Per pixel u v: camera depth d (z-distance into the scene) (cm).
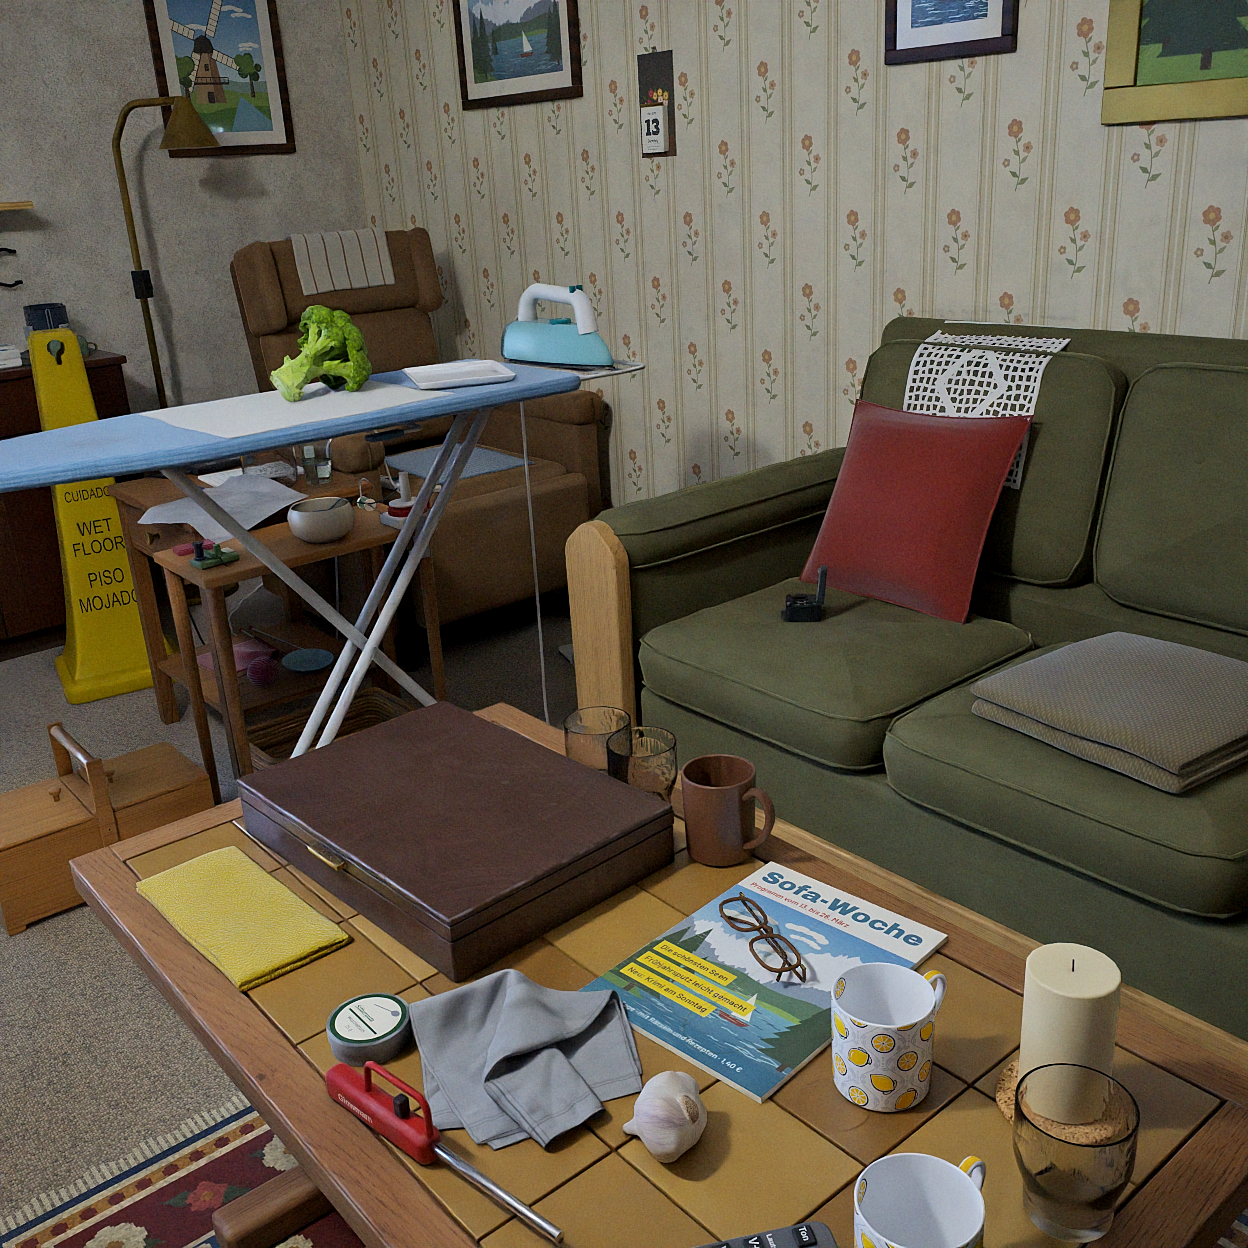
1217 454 199.4
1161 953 161.6
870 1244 76.8
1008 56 233.3
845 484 238.7
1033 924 176.8
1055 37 225.4
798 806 209.1
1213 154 209.8
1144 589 211.0
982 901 183.0
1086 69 222.6
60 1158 169.5
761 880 127.9
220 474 286.9
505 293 377.2
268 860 138.3
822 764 202.7
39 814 226.7
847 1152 93.7
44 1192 163.9
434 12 367.2
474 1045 105.9
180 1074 184.2
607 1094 100.4
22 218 361.0
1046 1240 85.1
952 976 112.6
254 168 400.7
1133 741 162.0
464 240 386.5
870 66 257.0
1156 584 209.1
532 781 137.5
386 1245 88.6
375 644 217.4
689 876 130.6
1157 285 223.1
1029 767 171.5
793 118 275.8
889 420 237.0
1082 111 225.2
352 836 128.2
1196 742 161.6
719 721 220.3
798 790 208.0
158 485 282.6
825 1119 96.8
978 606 237.4
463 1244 87.4
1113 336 221.9
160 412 201.3
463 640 341.8
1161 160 216.7
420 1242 87.7
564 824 128.1
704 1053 103.7
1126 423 212.9
